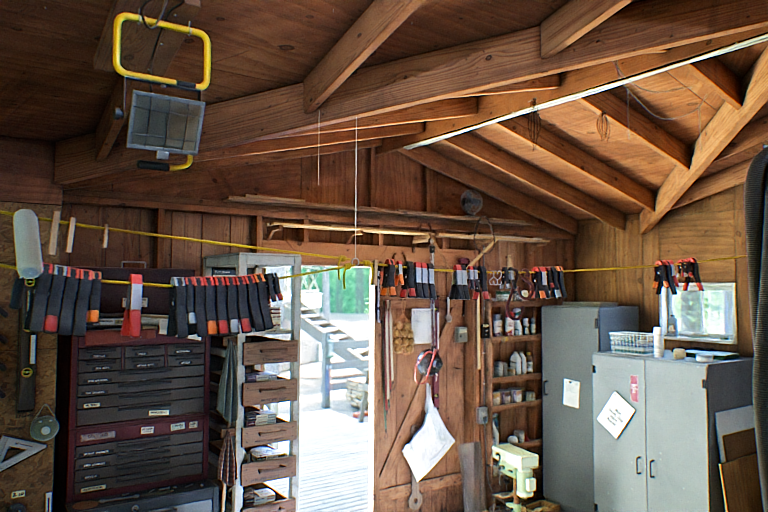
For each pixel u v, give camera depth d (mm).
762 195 2285
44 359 2661
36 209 2668
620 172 4466
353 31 2183
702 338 4737
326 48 2311
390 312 4599
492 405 5017
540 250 5630
